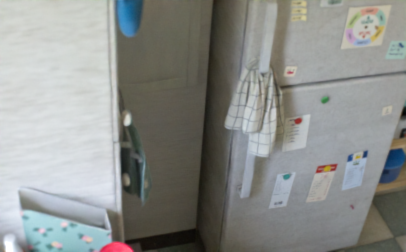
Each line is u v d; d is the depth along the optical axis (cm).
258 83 210.3
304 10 203.8
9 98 151.1
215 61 247.8
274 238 280.9
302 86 227.6
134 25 145.0
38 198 174.0
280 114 225.0
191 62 243.9
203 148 285.1
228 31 226.5
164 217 298.5
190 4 226.8
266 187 256.3
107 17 144.6
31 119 157.0
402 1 213.2
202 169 292.3
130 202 285.5
